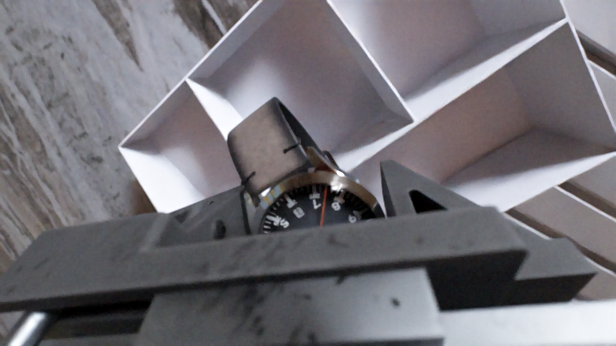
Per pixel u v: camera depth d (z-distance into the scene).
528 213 0.225
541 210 0.223
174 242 0.053
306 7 0.179
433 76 0.188
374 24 0.180
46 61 0.213
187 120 0.214
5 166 0.252
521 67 0.167
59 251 0.051
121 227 0.052
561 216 0.224
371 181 0.222
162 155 0.226
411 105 0.168
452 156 0.209
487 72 0.130
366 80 0.193
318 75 0.194
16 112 0.231
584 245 0.232
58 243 0.053
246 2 0.185
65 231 0.055
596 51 0.184
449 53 0.183
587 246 0.232
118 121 0.226
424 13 0.175
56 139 0.237
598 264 0.242
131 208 0.257
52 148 0.241
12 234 0.283
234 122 0.193
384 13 0.177
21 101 0.227
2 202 0.268
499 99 0.191
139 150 0.208
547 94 0.162
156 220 0.051
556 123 0.172
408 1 0.174
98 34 0.202
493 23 0.164
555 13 0.123
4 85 0.223
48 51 0.210
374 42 0.184
